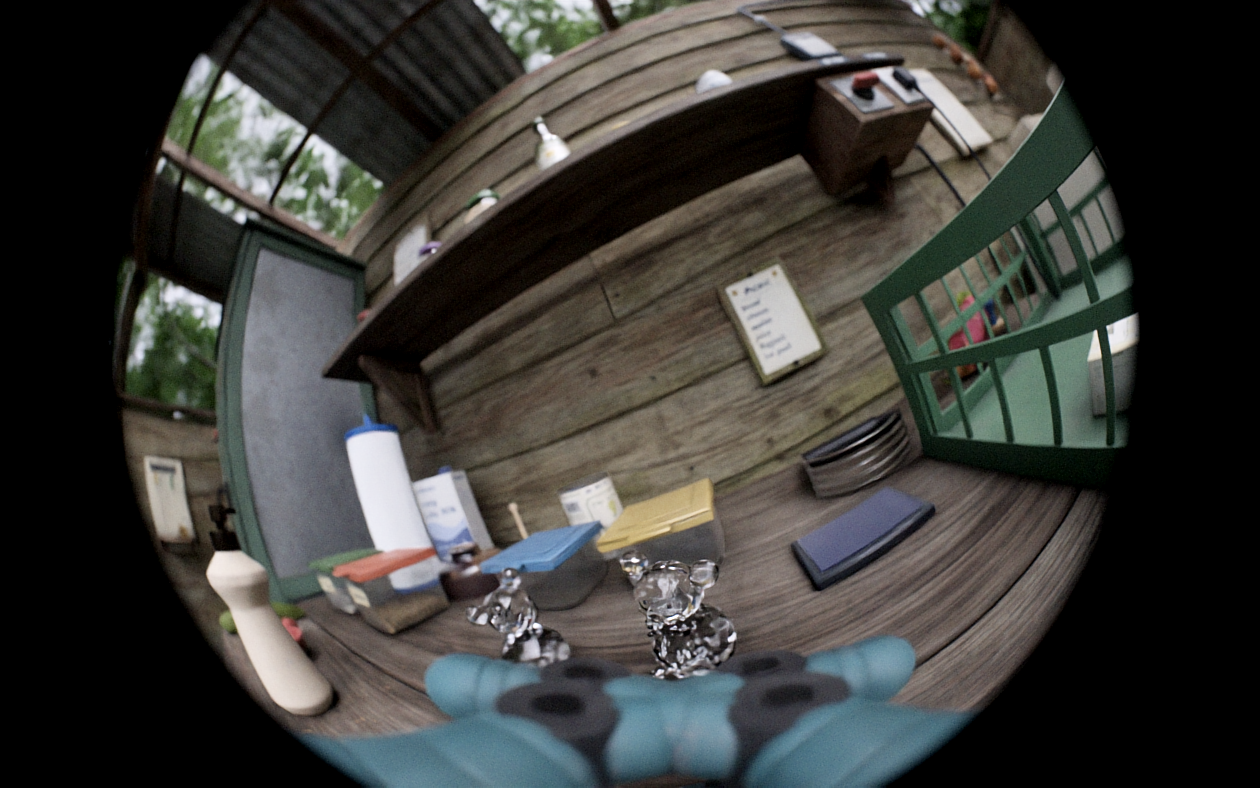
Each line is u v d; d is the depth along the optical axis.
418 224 0.774
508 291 0.584
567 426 0.567
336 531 0.439
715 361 0.509
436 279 0.453
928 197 0.416
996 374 0.096
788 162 0.525
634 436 0.535
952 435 0.152
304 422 0.489
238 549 0.063
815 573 0.144
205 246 0.505
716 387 0.509
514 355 0.625
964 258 0.102
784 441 0.455
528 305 0.640
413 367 0.651
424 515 0.448
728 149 0.431
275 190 0.671
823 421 0.440
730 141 0.414
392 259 0.843
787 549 0.206
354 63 0.477
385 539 0.366
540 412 0.590
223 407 0.267
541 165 0.488
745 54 0.590
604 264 0.602
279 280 0.506
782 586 0.160
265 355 0.426
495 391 0.635
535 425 0.588
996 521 0.066
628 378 0.550
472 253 0.441
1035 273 0.231
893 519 0.140
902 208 0.437
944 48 0.336
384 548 0.361
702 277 0.546
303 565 0.306
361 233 0.978
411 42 0.582
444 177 0.828
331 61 0.441
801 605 0.130
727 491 0.474
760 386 0.486
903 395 0.404
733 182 0.554
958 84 0.358
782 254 0.507
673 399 0.528
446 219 0.774
